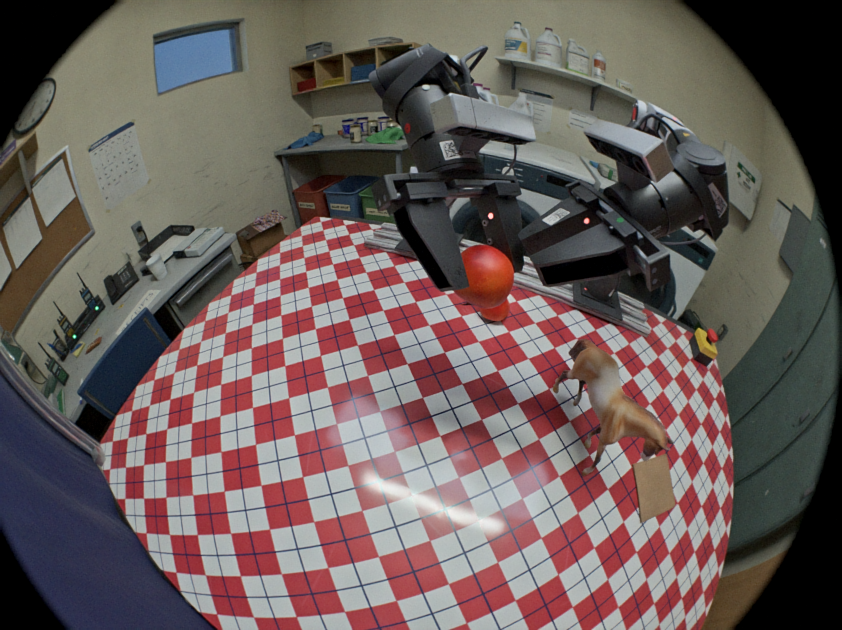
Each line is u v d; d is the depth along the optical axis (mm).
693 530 187
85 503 164
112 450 319
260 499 313
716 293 1131
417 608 222
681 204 117
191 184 1166
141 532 233
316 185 2083
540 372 435
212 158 1209
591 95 902
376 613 217
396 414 400
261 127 1410
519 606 207
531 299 551
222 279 1062
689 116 527
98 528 146
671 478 270
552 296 546
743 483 319
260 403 413
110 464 298
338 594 234
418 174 188
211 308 572
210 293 1022
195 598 188
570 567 230
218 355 479
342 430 385
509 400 406
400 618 213
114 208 753
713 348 370
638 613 132
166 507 277
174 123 830
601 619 155
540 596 211
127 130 580
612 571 205
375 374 446
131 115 542
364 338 495
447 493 323
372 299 560
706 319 1263
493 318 493
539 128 1262
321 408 408
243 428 383
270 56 1059
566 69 786
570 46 642
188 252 903
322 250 693
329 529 293
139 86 456
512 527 284
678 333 476
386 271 619
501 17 723
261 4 613
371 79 186
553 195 917
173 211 1134
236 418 394
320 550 273
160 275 836
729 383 648
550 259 183
